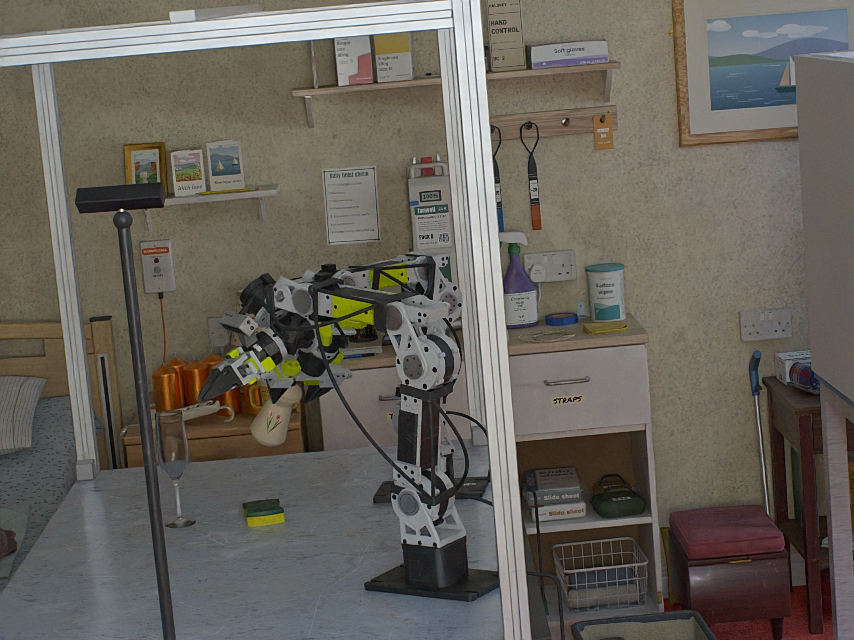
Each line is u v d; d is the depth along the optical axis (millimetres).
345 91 5362
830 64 4369
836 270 4488
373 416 5296
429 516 3191
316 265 5607
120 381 5640
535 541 5728
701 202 5619
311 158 5558
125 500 3995
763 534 5292
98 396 5535
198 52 5499
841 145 4339
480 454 4124
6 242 5564
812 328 4777
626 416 5322
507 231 5511
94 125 5520
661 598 5422
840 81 4297
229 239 5586
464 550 3237
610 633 4703
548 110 5561
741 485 5758
